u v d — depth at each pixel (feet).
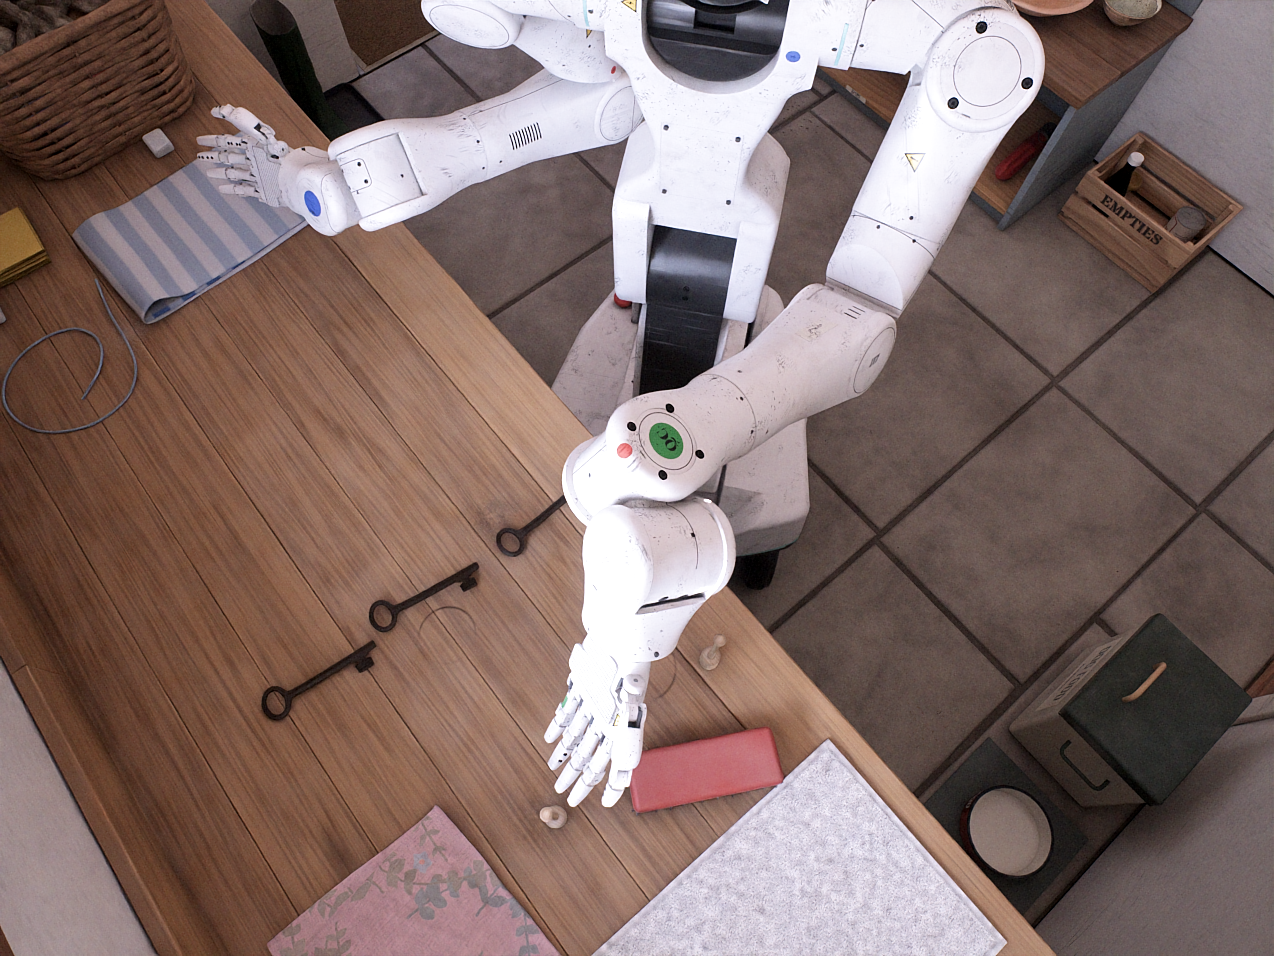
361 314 3.547
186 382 3.414
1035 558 6.226
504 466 3.274
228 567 3.106
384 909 2.652
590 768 2.388
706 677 2.958
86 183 3.823
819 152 7.767
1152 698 4.917
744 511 5.110
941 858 2.730
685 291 3.709
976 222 7.455
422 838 2.727
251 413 3.360
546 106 3.171
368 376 3.429
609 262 7.263
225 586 3.078
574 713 2.507
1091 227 7.251
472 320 3.536
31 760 2.521
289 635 3.008
